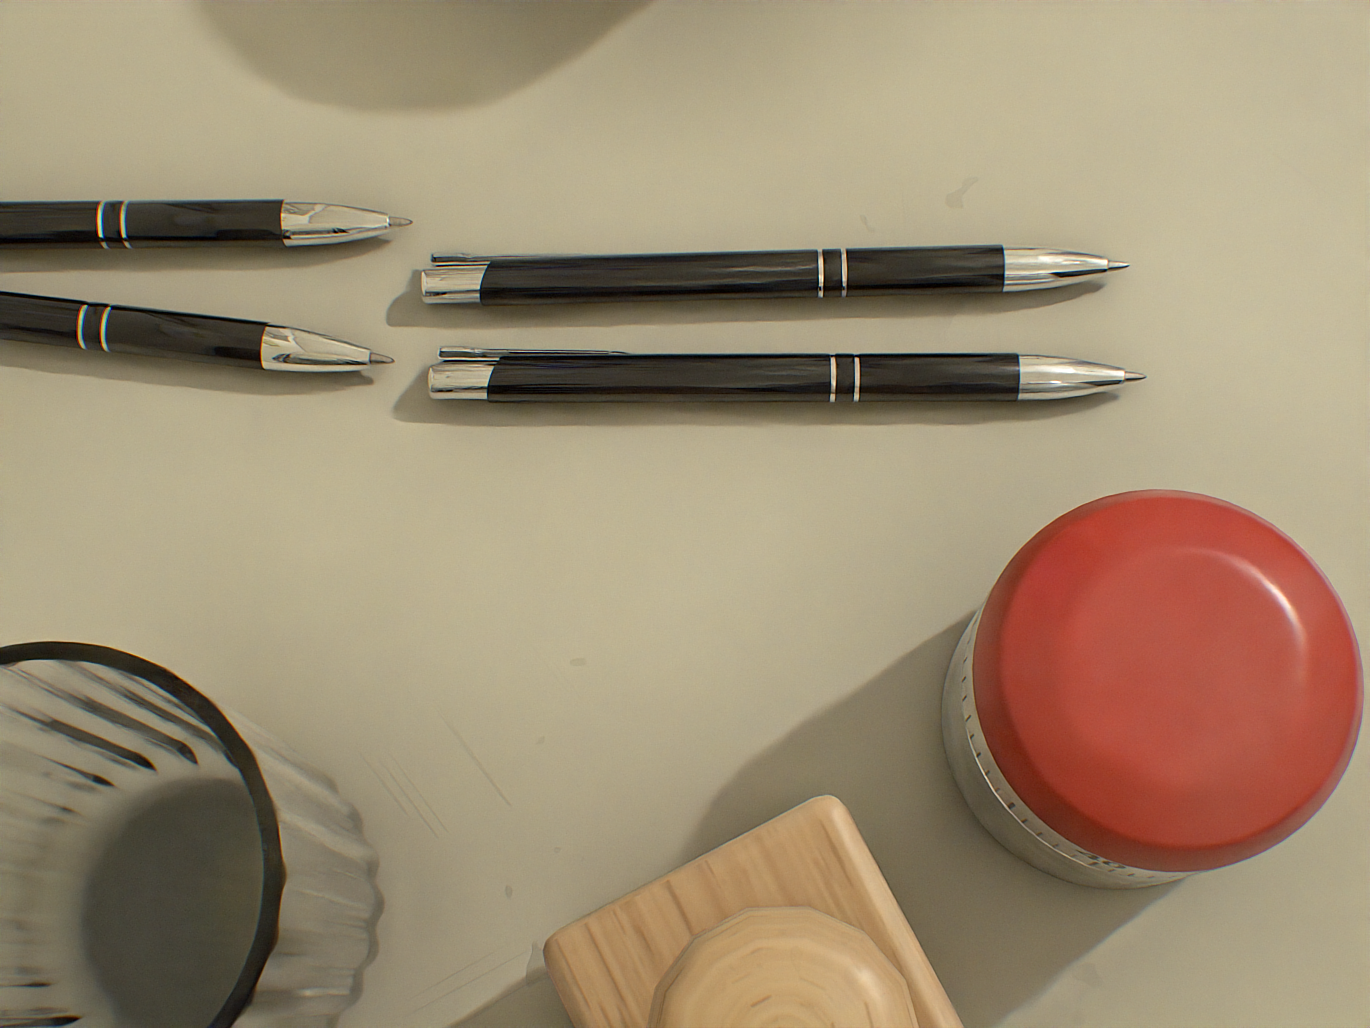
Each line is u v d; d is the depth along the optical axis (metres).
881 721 0.360
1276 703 0.297
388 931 0.352
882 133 0.388
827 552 0.368
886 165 0.386
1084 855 0.309
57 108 0.391
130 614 0.366
